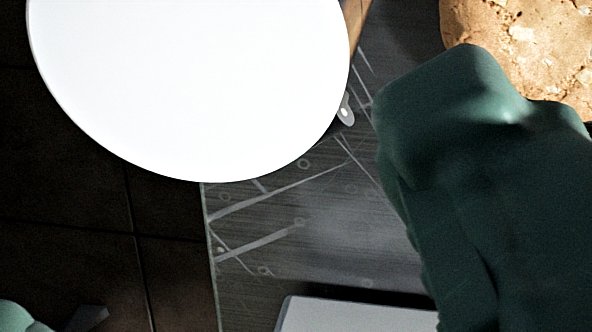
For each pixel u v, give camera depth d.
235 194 0.514
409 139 0.115
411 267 0.518
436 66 0.120
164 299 1.818
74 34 0.233
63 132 1.646
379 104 0.122
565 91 0.419
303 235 0.521
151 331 1.875
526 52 0.411
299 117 0.233
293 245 0.526
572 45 0.407
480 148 0.115
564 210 0.104
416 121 0.116
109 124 0.246
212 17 0.223
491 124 0.114
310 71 0.226
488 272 0.101
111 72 0.237
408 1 0.434
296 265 0.533
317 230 0.517
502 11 0.404
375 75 0.459
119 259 1.785
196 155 0.246
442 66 0.119
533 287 0.096
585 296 0.092
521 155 0.114
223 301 0.559
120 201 1.706
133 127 0.245
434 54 0.446
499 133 0.115
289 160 0.241
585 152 0.109
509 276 0.099
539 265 0.100
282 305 0.521
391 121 0.118
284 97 0.231
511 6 0.402
